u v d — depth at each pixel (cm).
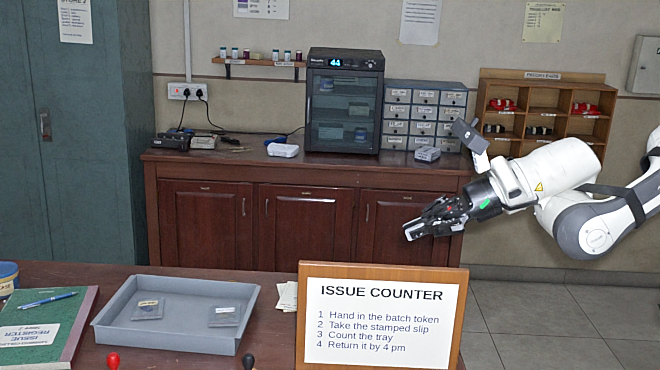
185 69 331.7
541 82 323.1
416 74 330.8
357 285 118.6
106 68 283.1
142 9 309.0
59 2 273.3
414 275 117.7
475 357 294.9
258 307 157.2
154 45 327.6
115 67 283.0
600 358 299.0
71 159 298.5
